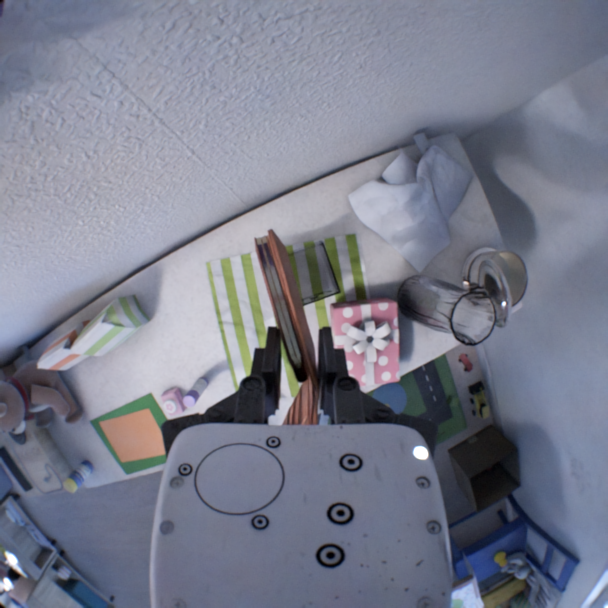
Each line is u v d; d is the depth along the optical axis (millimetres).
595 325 553
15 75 60
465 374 1392
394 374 513
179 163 253
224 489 91
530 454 1103
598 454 598
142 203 293
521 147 577
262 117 242
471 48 208
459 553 1097
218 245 537
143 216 330
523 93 407
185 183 306
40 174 138
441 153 509
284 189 560
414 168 509
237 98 193
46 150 123
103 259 390
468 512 1526
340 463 102
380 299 540
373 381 512
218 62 141
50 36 56
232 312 551
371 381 512
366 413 140
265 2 104
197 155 256
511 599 1159
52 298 397
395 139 511
